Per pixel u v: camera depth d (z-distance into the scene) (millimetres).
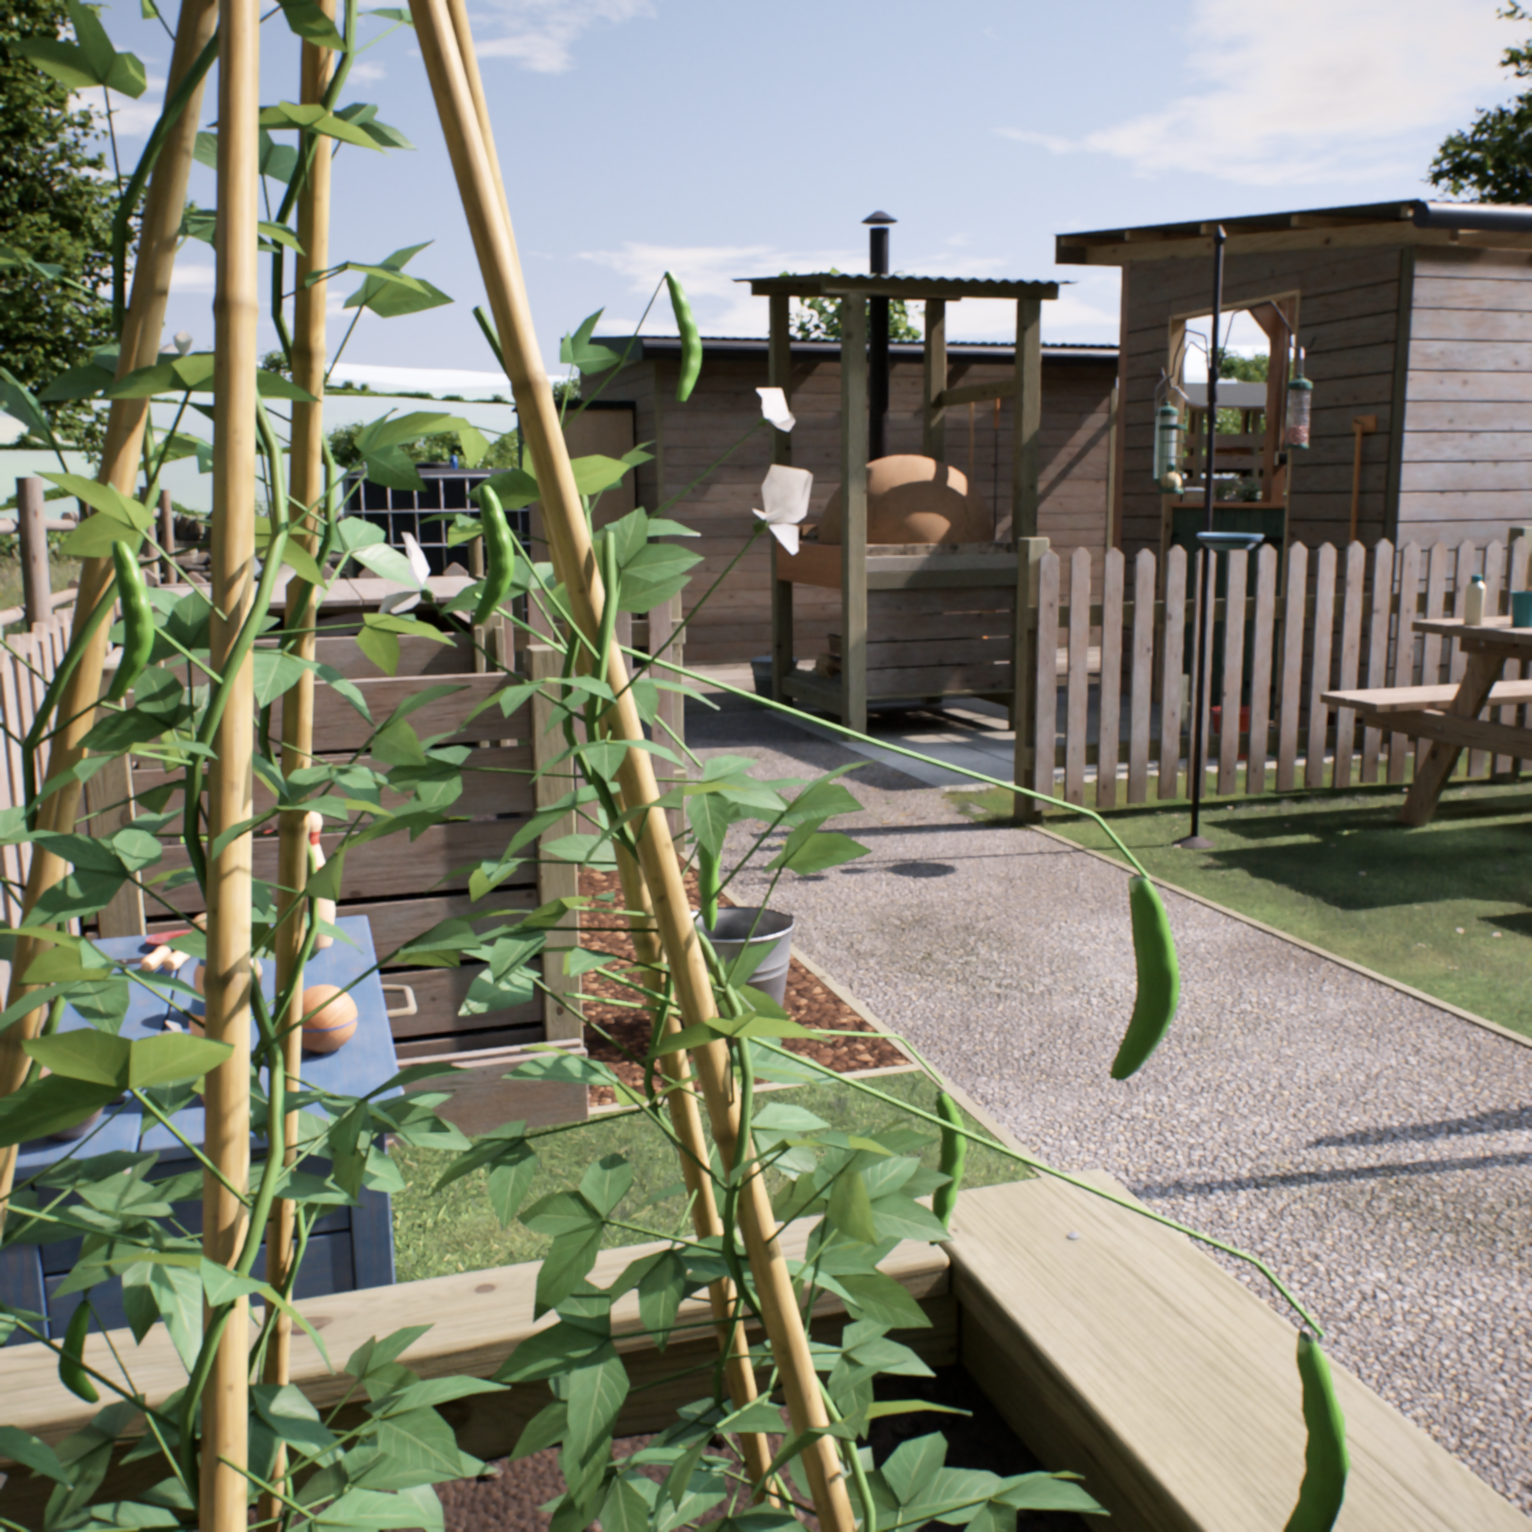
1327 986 3466
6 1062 455
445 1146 651
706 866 711
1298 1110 2779
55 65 406
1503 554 6465
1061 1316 806
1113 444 10796
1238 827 5084
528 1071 454
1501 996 3372
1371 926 3921
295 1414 580
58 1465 426
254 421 383
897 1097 2851
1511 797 5516
